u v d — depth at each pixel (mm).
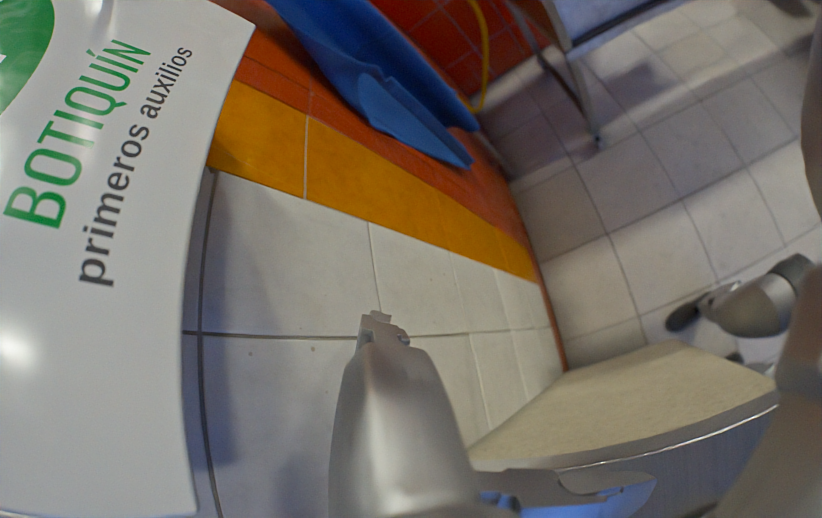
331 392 250
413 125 605
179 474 60
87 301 58
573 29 574
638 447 166
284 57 379
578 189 1059
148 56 93
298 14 378
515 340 641
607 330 903
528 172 1217
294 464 192
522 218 1204
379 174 461
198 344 179
